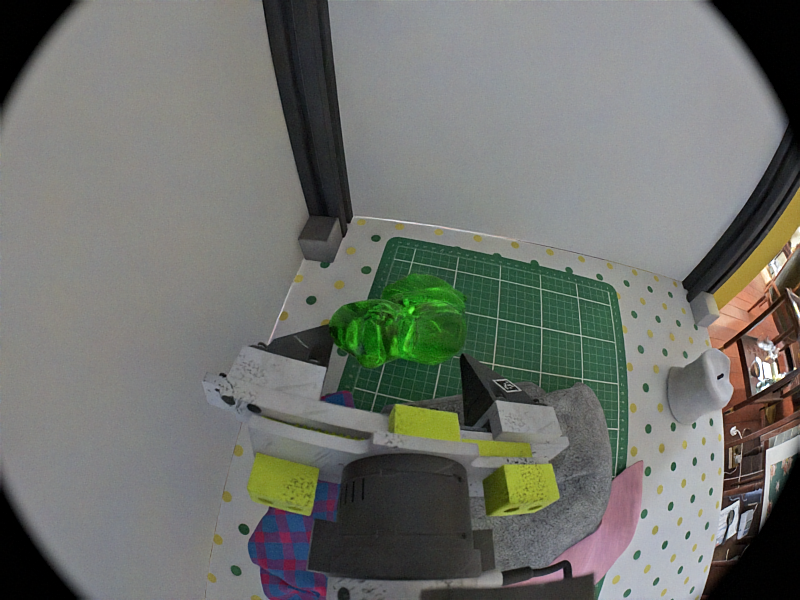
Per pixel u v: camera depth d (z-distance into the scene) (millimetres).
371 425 121
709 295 271
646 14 94
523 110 223
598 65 159
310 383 130
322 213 343
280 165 253
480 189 312
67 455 66
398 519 85
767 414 742
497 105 226
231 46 134
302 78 199
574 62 167
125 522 91
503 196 312
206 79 129
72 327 80
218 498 200
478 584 77
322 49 193
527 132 241
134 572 79
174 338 157
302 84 211
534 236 350
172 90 107
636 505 170
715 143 151
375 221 380
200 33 104
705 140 156
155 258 134
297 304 316
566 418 196
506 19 155
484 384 172
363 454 109
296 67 197
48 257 63
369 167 317
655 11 86
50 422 60
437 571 67
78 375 82
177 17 81
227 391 111
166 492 137
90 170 76
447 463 108
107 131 78
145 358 132
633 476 186
